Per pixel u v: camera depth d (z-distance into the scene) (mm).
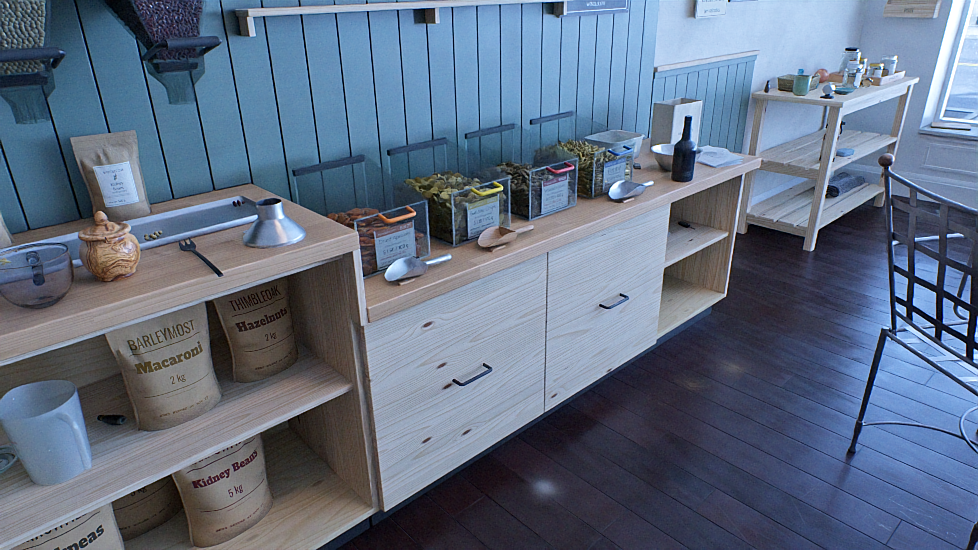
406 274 1488
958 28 4047
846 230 3749
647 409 2223
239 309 1478
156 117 1470
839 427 2110
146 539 1592
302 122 1714
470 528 1753
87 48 1344
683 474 1926
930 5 3840
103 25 1349
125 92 1413
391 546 1703
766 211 3741
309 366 1596
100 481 1235
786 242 3600
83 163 1351
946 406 2200
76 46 1328
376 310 1415
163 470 1262
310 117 1726
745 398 2268
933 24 3922
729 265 2711
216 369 1593
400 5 1725
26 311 1019
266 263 1202
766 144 3747
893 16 3993
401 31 1837
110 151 1370
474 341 1714
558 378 2043
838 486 1866
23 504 1184
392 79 1864
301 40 1646
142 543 1581
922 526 1724
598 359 2175
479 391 1791
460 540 1716
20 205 1374
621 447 2045
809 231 3445
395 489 1675
